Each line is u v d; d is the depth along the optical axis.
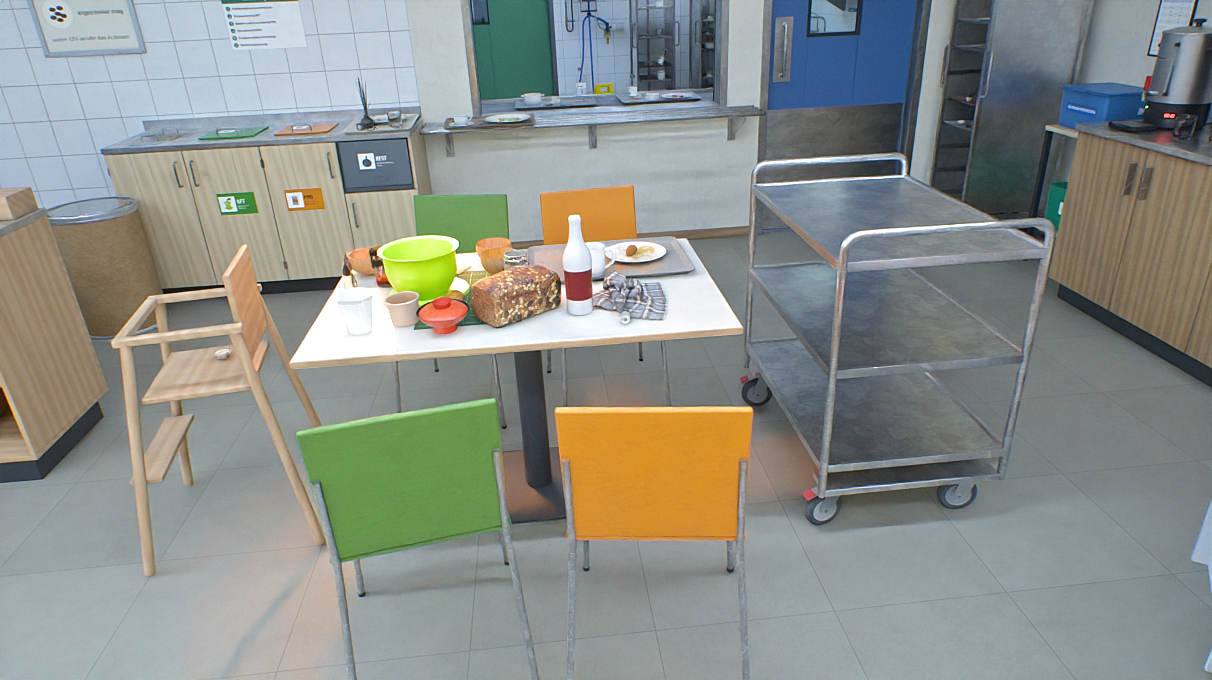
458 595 2.236
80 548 2.493
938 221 2.352
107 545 2.501
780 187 2.796
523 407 2.541
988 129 4.521
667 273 2.452
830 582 2.228
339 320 2.232
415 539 1.738
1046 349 3.515
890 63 4.886
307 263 4.414
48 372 2.878
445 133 4.422
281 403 3.323
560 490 2.650
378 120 4.476
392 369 3.580
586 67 9.168
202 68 4.436
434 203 3.177
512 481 2.708
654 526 1.716
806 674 1.939
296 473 2.357
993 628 2.051
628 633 2.083
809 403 2.646
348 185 4.263
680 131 4.872
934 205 2.511
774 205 2.557
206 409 3.300
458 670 1.991
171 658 2.063
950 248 2.123
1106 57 4.318
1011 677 1.908
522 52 9.126
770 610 2.139
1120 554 2.288
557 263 2.595
